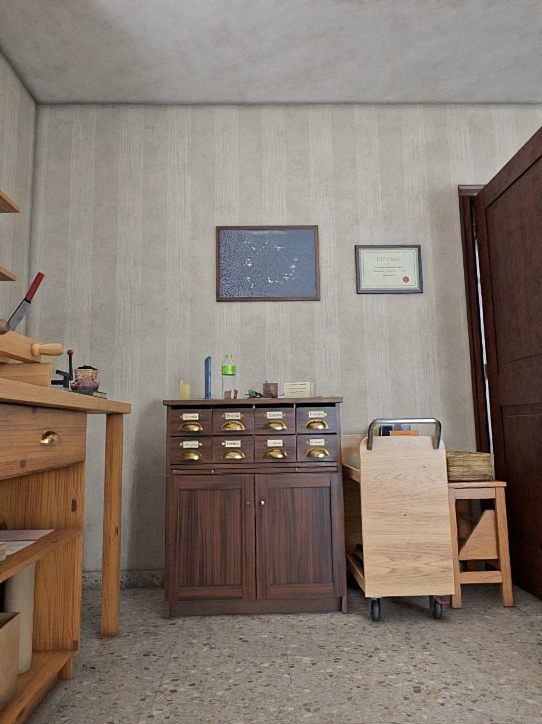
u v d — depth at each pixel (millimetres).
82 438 1635
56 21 2232
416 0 2155
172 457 2130
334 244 2728
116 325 2638
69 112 2791
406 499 1978
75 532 1560
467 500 2484
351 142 2810
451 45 2414
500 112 2858
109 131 2782
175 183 2751
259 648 1754
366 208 2760
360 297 2692
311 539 2089
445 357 2660
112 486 1956
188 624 1981
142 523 2507
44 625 1576
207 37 2338
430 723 1294
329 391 2620
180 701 1420
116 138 2777
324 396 2176
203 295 2671
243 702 1409
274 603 2091
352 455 2397
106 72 2555
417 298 2699
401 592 1931
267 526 2084
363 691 1457
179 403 2132
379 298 2694
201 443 2140
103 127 2784
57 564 1601
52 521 1619
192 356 2626
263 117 2817
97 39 2339
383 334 2668
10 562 1207
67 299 2649
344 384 2627
